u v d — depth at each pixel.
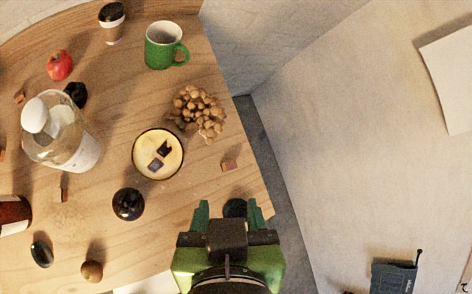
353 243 1.070
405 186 0.691
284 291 1.371
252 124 1.541
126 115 0.333
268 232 0.164
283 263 0.126
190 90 0.341
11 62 0.160
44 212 0.210
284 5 0.540
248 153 0.444
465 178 0.360
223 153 0.416
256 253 0.137
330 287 1.365
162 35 0.345
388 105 0.686
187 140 0.384
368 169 0.883
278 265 0.124
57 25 0.212
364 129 0.846
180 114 0.331
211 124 0.344
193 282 0.114
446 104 0.347
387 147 0.751
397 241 0.752
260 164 1.502
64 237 0.223
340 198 1.108
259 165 1.495
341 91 0.895
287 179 1.536
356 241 1.044
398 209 0.742
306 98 1.122
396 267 0.680
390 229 0.797
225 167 0.382
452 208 0.429
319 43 0.887
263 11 0.556
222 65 0.906
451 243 0.402
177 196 0.353
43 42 0.217
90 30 0.304
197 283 0.111
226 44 0.722
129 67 0.349
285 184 1.578
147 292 0.369
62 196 0.228
